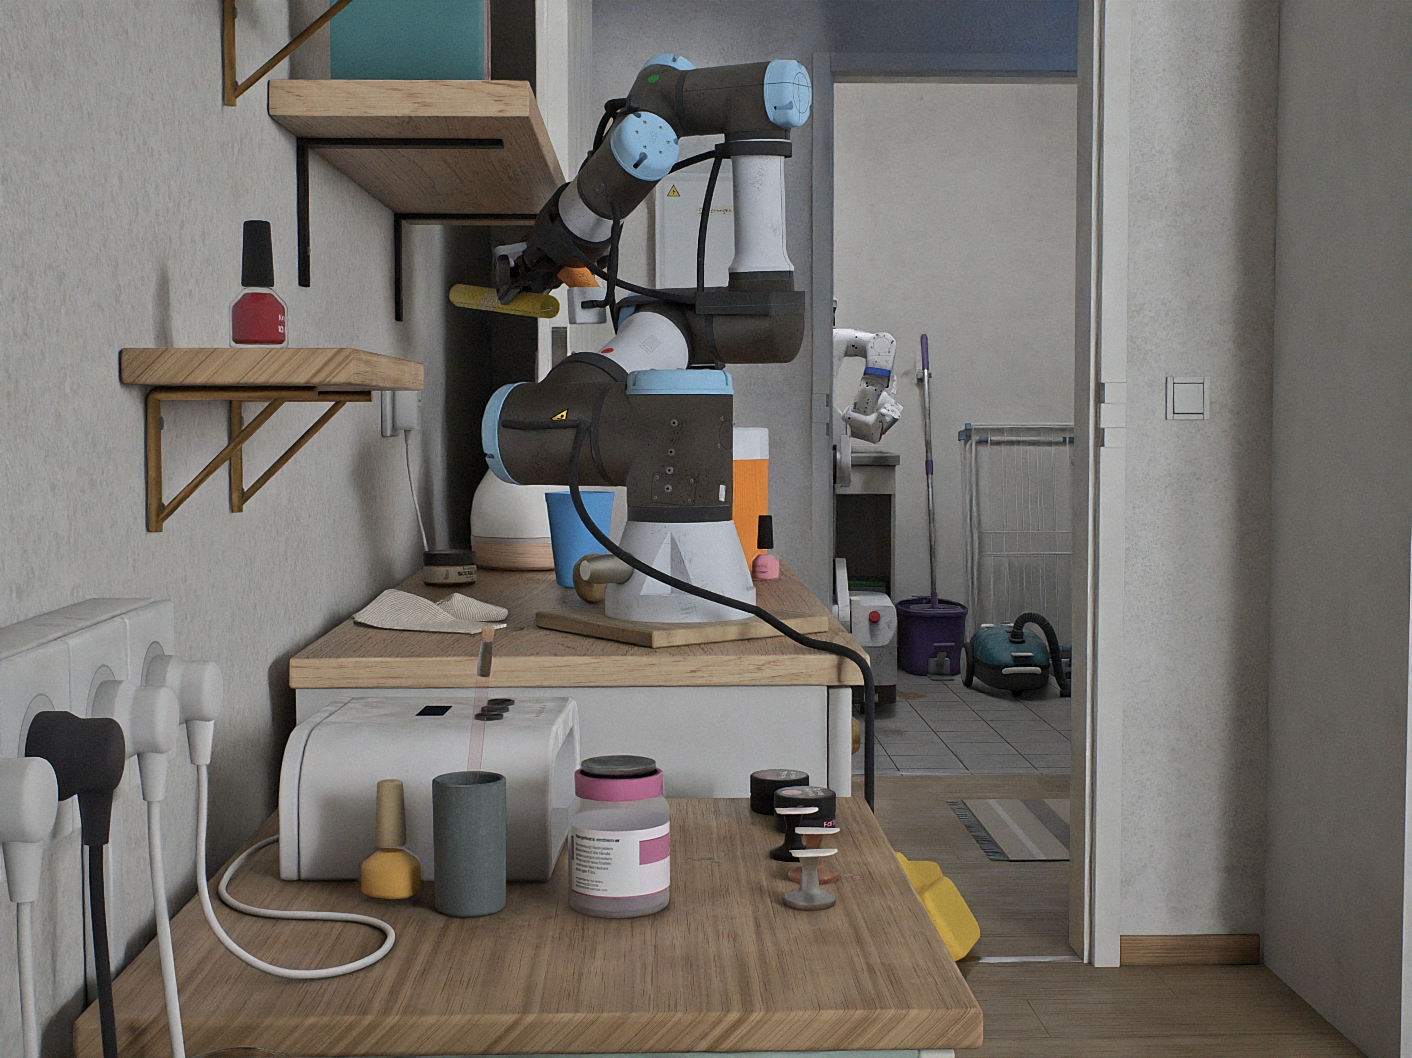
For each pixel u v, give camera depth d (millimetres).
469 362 2888
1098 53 3300
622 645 1416
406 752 1094
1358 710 2932
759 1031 847
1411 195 2721
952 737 5766
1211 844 3381
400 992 877
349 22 1411
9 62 823
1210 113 3302
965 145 7450
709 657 1358
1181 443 3336
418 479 2255
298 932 979
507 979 897
